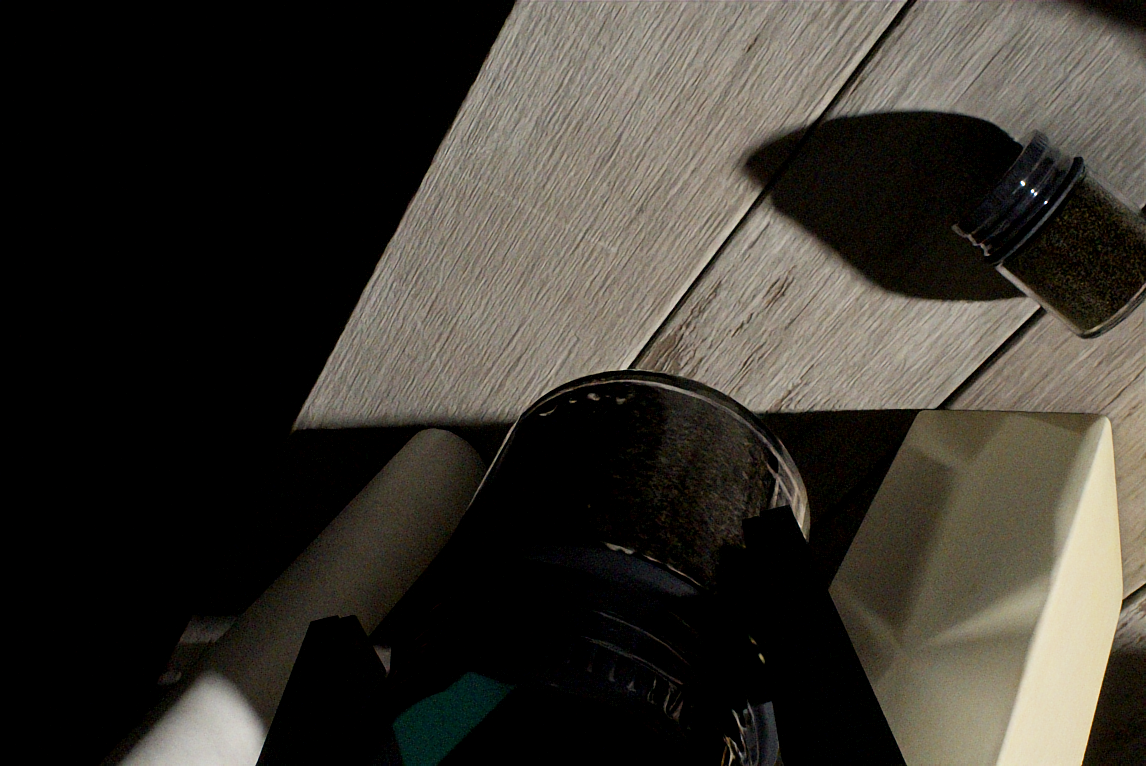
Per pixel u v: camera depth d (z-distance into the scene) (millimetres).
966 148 454
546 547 139
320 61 1554
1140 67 418
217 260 1566
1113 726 546
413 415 627
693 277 525
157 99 1691
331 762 141
